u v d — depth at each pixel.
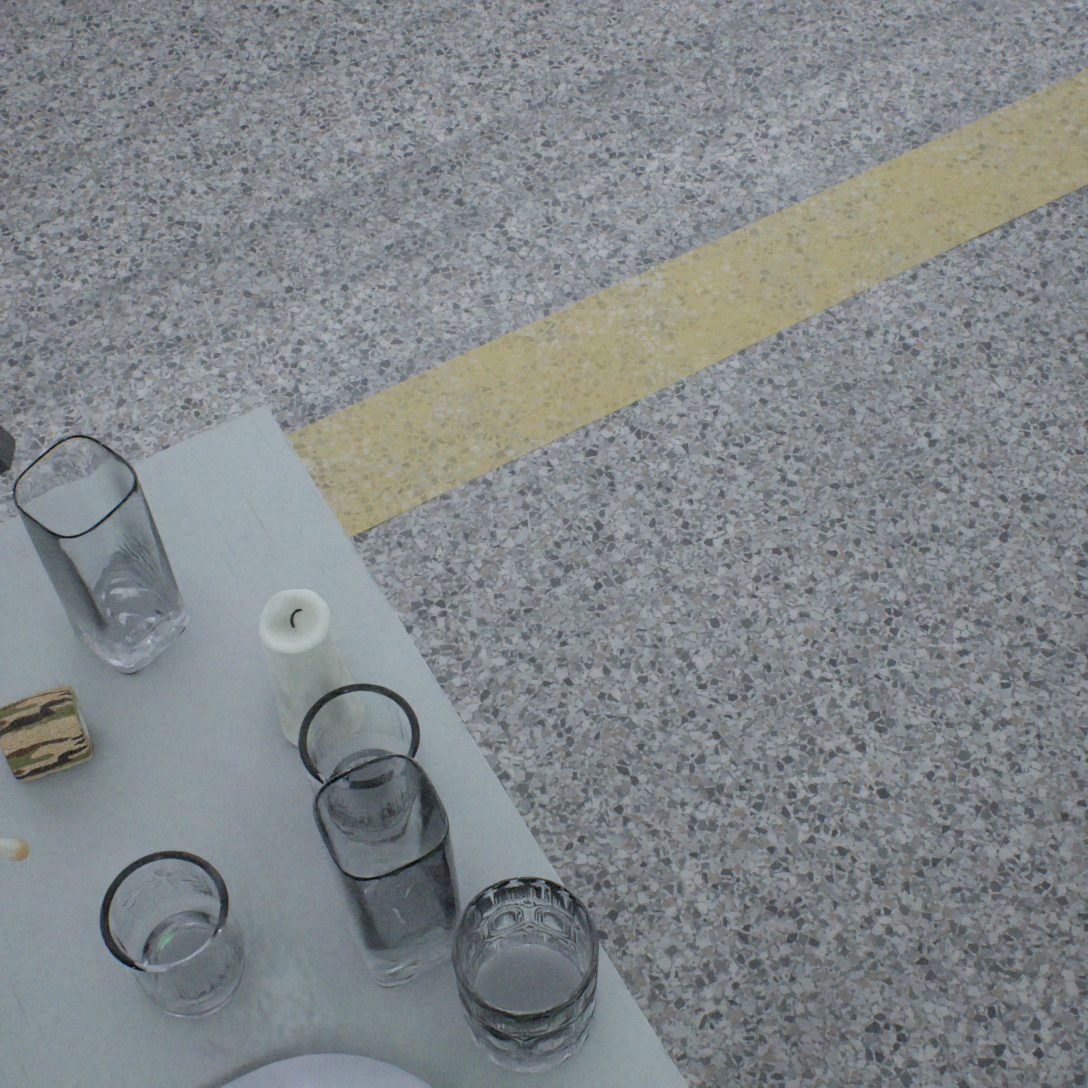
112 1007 1.039
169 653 1.168
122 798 1.112
